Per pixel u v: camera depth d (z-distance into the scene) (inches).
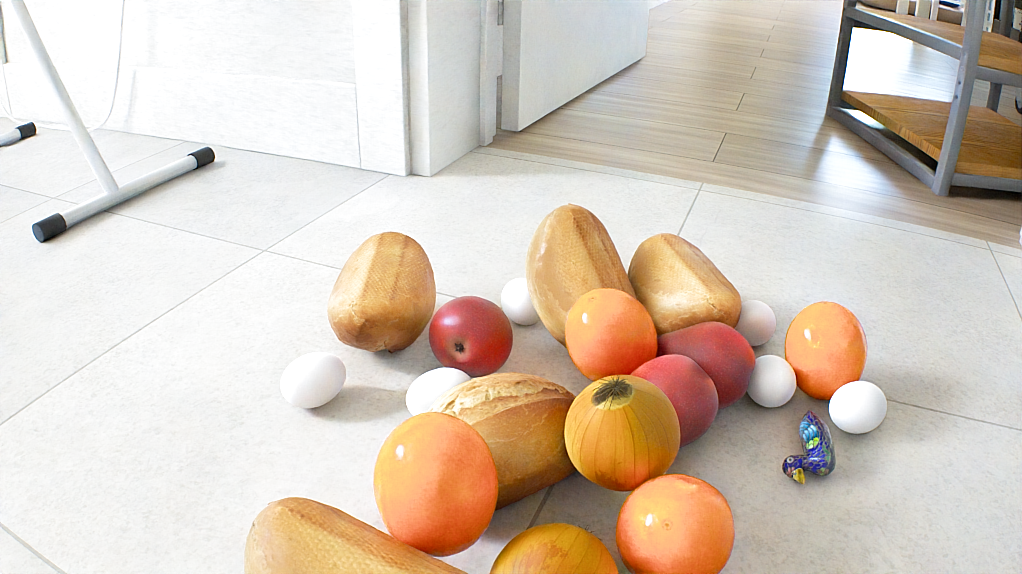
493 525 18.46
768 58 83.33
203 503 18.72
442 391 21.22
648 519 15.13
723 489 19.61
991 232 37.02
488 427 17.54
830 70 79.31
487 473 15.25
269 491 19.29
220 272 30.88
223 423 21.82
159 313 27.65
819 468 19.40
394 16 37.36
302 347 25.78
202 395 23.04
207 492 19.11
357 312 22.84
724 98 62.24
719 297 23.43
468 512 14.80
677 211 37.91
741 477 20.03
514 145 47.62
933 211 39.48
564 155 45.93
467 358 22.77
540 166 43.89
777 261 32.76
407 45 38.54
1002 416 22.02
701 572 14.84
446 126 42.36
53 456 19.89
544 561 14.02
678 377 19.78
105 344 25.53
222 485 19.39
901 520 18.14
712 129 52.73
